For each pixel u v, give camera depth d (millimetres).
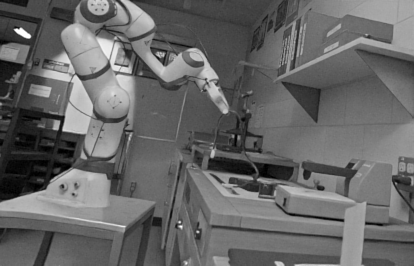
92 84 1280
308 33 1816
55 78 4331
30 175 3798
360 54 1280
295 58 1919
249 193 1347
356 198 1055
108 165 1216
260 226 923
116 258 982
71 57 1243
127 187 4281
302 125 2338
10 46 5774
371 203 1054
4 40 9178
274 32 3663
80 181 1163
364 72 1598
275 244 930
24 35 7788
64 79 4357
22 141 3801
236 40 5057
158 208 4321
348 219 489
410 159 1188
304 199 1023
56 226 985
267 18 4157
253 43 4682
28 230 3351
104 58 1287
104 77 1292
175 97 4651
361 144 1592
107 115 1190
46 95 4129
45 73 4312
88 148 1206
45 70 4320
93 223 997
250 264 734
